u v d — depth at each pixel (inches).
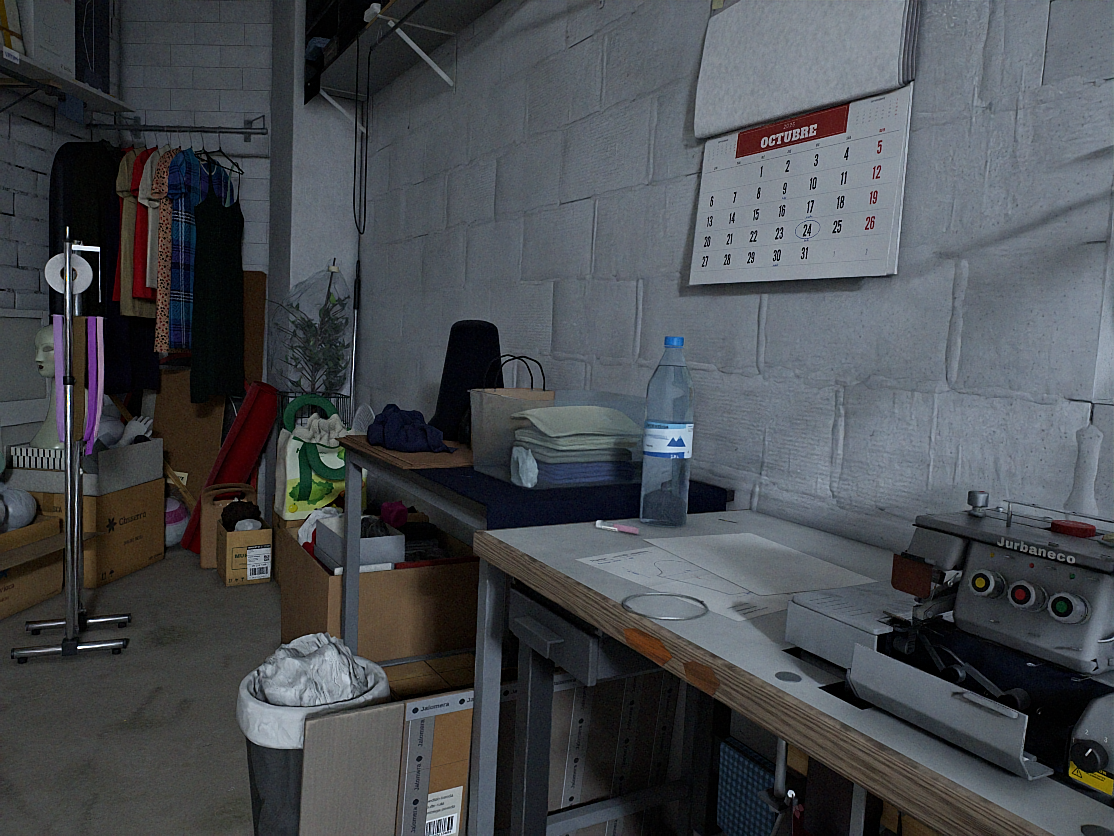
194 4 158.89
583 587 41.32
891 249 52.29
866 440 54.35
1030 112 44.96
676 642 34.66
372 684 69.51
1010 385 45.96
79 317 99.62
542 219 92.01
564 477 62.89
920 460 50.88
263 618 119.31
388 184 137.23
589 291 83.63
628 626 37.61
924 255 50.56
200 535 143.31
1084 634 26.40
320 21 134.56
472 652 93.20
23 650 99.88
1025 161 45.20
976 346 47.68
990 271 46.93
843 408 55.97
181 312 141.77
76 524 103.63
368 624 91.56
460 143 111.48
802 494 59.18
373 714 54.50
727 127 64.40
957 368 48.72
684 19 70.36
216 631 113.42
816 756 28.08
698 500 63.10
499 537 50.66
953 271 48.92
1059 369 43.66
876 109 53.02
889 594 34.53
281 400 148.11
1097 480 42.09
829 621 31.85
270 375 161.07
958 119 48.55
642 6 75.50
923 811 24.51
